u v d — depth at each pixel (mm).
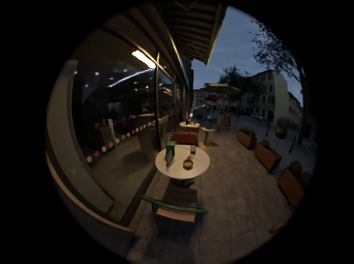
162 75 3748
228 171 1440
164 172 637
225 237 261
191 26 502
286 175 411
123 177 1222
